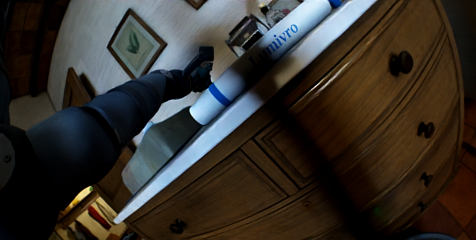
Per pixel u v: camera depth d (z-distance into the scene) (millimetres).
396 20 114
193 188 269
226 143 228
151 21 674
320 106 188
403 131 166
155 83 188
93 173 76
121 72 799
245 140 222
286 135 209
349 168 207
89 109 89
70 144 60
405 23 109
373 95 165
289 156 219
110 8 668
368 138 186
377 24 130
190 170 257
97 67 820
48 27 633
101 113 93
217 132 198
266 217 269
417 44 112
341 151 201
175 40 694
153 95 173
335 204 236
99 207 2649
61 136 56
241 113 185
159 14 656
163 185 251
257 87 173
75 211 2081
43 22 522
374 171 200
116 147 104
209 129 200
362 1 109
